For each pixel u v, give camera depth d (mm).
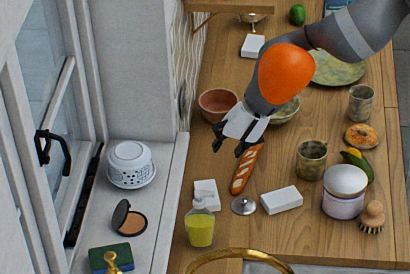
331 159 2407
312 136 2480
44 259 1739
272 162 2403
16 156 1515
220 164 2402
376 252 2153
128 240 1958
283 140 2470
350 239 2186
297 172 2349
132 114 2140
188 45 2357
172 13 2027
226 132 2134
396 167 2377
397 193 2303
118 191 2075
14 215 895
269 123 2483
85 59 1973
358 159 2320
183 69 2267
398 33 4344
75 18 1878
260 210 2268
